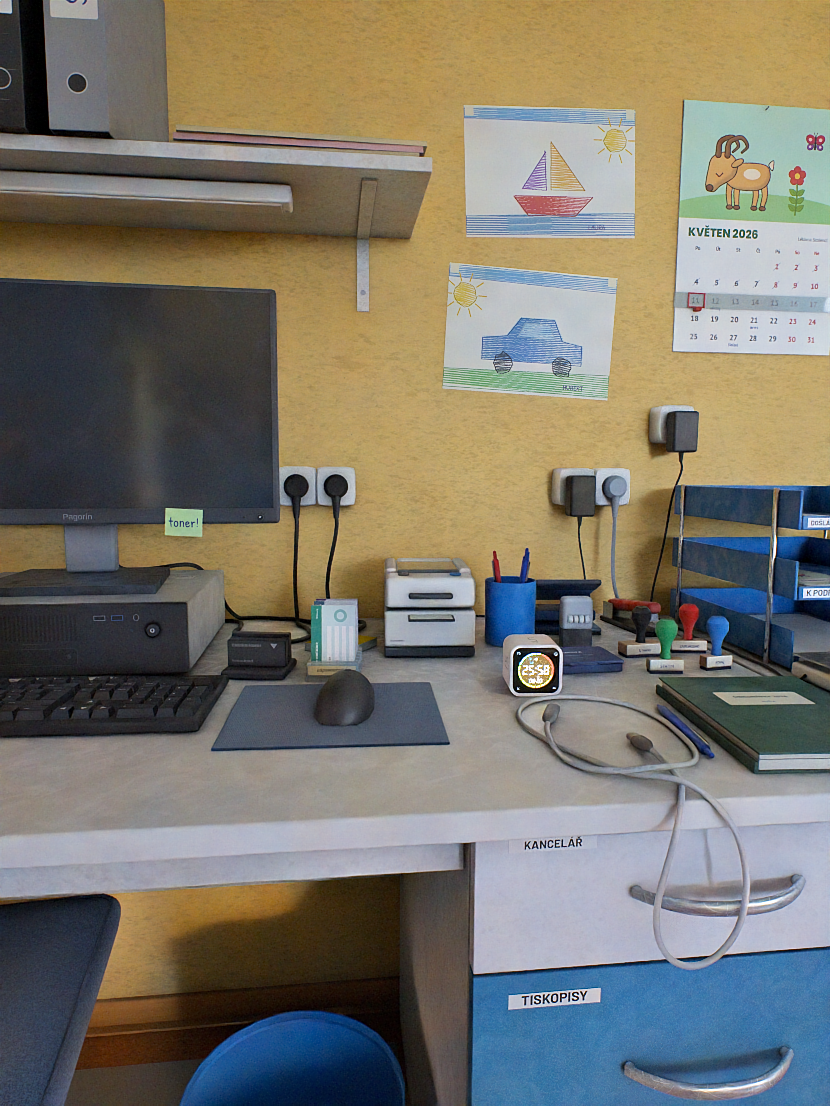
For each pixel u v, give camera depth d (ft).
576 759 2.050
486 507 4.068
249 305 3.154
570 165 3.903
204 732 2.247
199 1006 4.163
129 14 3.007
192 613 2.914
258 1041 2.898
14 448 3.074
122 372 3.105
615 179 3.941
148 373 3.122
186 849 1.655
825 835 1.981
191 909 4.132
